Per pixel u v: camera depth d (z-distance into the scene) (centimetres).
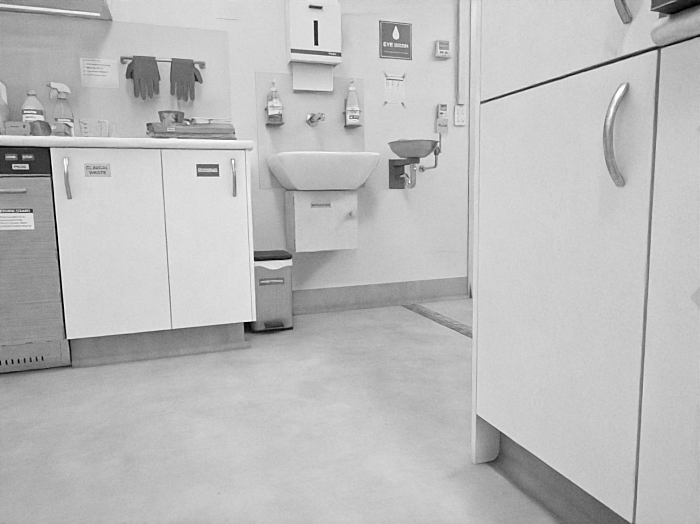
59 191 182.5
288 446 130.2
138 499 108.3
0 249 178.4
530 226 96.3
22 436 138.4
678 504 70.3
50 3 211.2
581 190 83.8
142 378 181.8
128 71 231.4
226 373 185.5
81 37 228.7
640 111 72.5
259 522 99.9
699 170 64.9
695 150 65.2
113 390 170.8
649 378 73.5
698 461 67.2
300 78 260.8
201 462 123.0
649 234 72.7
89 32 229.5
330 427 140.5
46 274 184.1
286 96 262.6
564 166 87.1
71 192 183.8
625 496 78.8
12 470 120.9
